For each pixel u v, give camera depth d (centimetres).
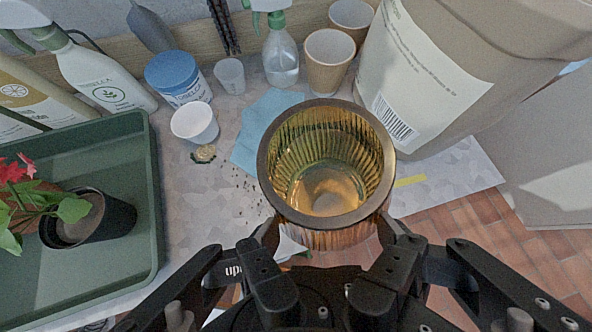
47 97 35.8
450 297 103.9
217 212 38.0
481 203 122.0
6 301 32.5
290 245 35.8
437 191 39.4
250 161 40.6
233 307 6.9
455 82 23.4
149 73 38.5
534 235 115.0
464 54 21.5
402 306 6.2
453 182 40.0
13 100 33.7
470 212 120.0
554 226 102.9
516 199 116.3
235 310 6.7
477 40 20.1
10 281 33.5
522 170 109.1
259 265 8.1
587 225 91.1
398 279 6.6
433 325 5.5
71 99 39.6
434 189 39.5
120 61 45.3
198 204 38.6
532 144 101.5
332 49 44.4
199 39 46.2
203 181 40.3
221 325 6.2
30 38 42.1
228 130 44.7
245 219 37.5
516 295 6.1
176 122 40.0
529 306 5.7
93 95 37.6
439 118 27.8
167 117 46.1
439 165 41.4
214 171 41.1
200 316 8.8
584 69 78.8
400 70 29.4
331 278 7.8
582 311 101.5
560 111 88.5
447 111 26.4
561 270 108.3
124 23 44.6
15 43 28.8
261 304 5.8
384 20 30.5
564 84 85.0
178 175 40.8
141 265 34.4
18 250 23.3
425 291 9.0
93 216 30.2
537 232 115.6
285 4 34.6
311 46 42.4
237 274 10.7
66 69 32.9
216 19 39.3
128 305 32.5
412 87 28.5
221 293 10.5
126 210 34.7
